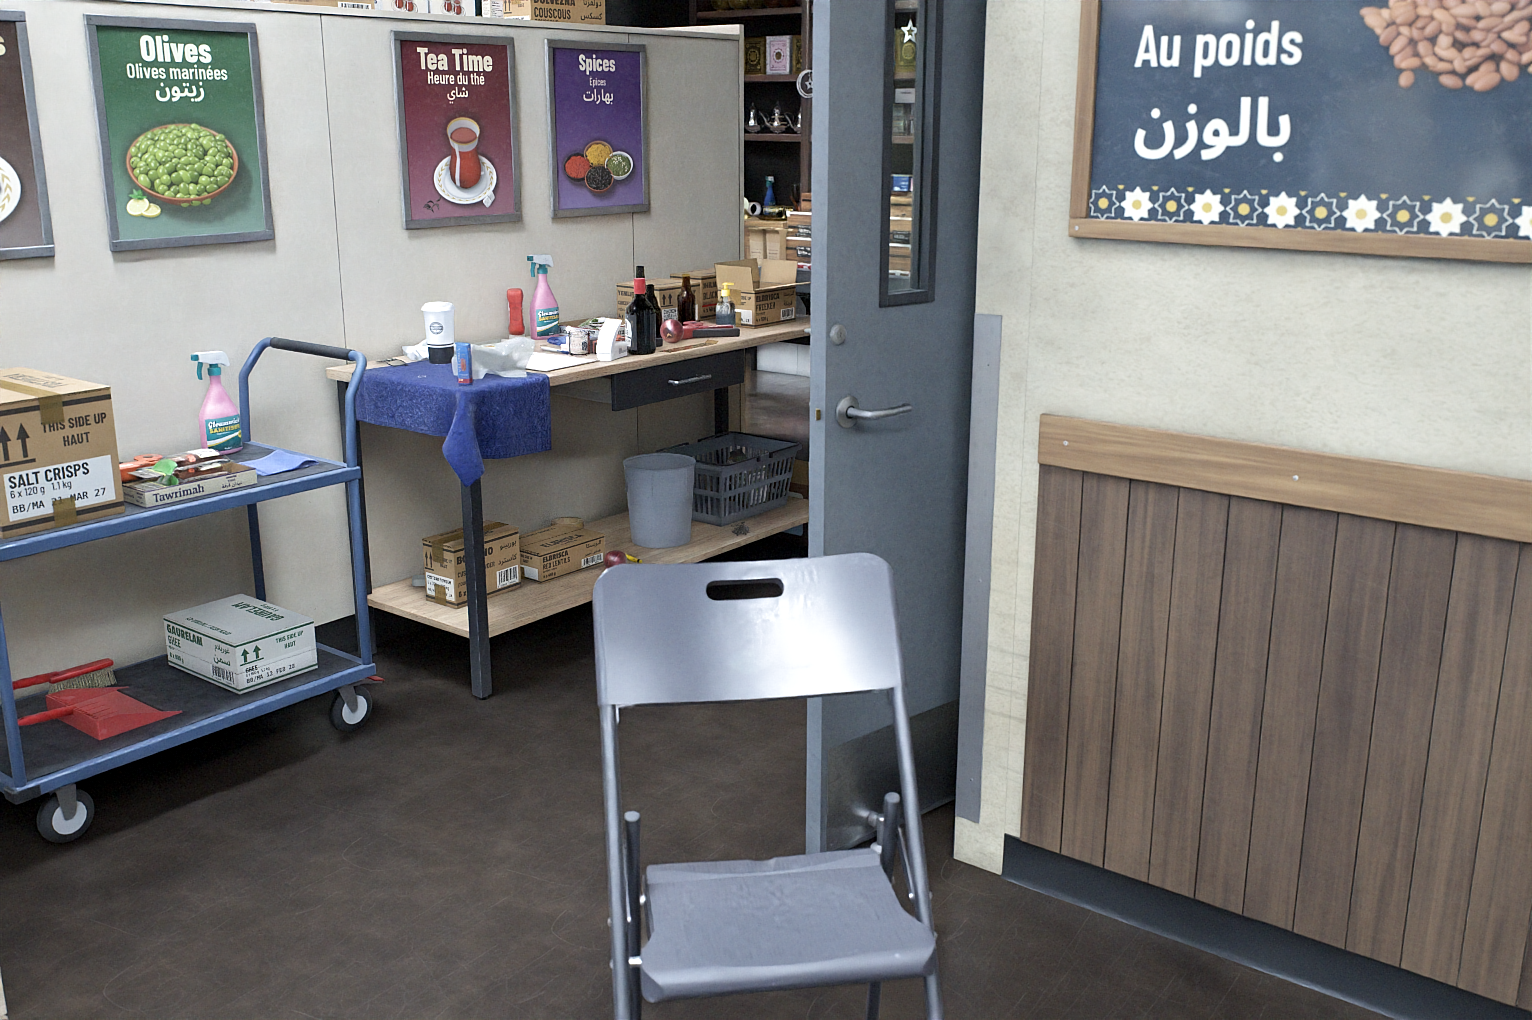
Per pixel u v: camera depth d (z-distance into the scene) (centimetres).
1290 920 268.3
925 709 326.0
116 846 319.4
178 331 373.2
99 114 346.6
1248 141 243.7
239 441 375.2
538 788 347.5
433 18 419.9
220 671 357.5
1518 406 227.0
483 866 311.4
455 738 375.2
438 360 411.0
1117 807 286.3
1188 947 281.5
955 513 319.4
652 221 508.1
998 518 290.3
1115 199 260.5
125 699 350.0
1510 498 228.9
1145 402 265.7
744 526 488.6
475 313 451.1
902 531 308.4
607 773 218.7
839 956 200.3
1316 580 252.0
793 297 497.5
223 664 356.1
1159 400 263.9
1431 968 253.6
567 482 495.6
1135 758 281.5
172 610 384.7
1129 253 261.6
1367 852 256.4
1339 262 239.3
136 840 322.1
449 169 433.1
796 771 356.8
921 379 302.9
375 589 430.2
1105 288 265.9
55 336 348.1
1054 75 263.5
